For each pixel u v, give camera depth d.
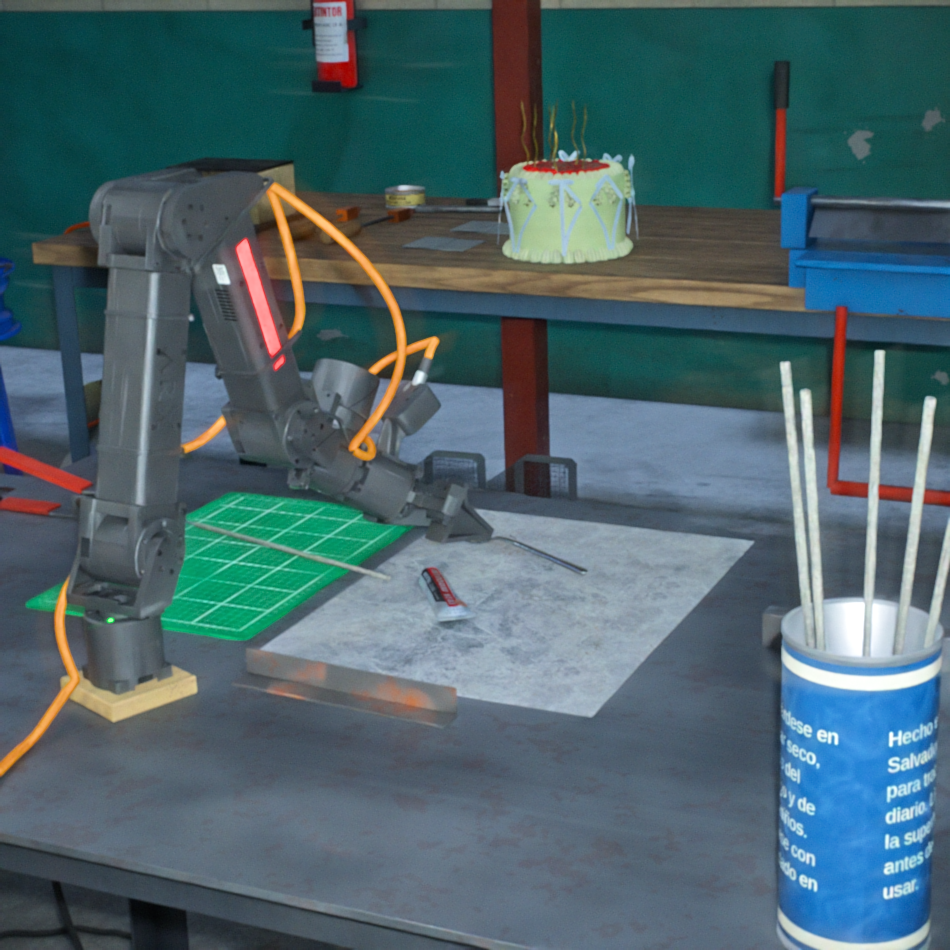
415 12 5.558
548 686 1.500
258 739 1.423
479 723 1.438
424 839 1.263
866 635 1.108
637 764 1.361
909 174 5.077
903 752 1.053
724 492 4.721
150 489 1.464
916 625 1.100
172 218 1.421
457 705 1.447
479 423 5.417
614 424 5.361
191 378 6.047
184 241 1.436
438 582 1.675
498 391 5.763
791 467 1.072
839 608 1.118
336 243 3.381
